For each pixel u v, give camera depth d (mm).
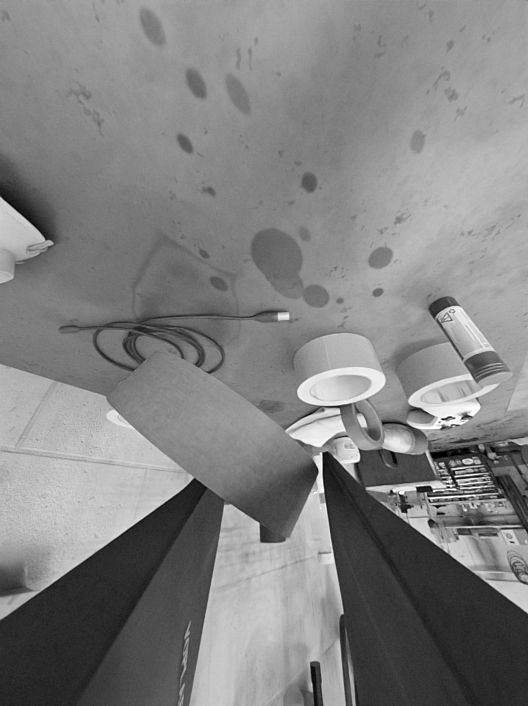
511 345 318
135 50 106
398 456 1227
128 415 69
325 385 343
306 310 251
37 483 316
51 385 371
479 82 118
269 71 113
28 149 134
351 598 58
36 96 117
